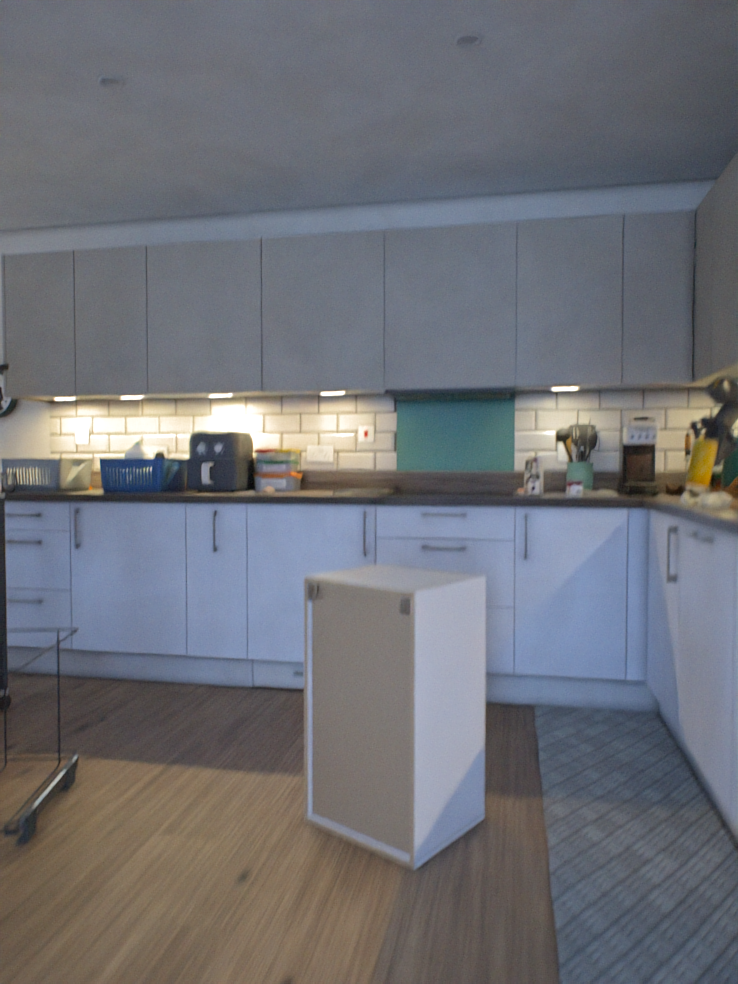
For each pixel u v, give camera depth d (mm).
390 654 1909
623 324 3136
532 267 3203
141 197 3633
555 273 3184
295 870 1850
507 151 3101
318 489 3817
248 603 3298
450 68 2454
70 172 3324
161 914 1668
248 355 3478
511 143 3024
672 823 2083
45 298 3683
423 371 3314
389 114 2775
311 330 3412
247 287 3467
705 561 2079
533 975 1468
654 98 2654
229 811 2166
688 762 2525
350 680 2003
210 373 3520
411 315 3316
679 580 2397
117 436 4050
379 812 1948
